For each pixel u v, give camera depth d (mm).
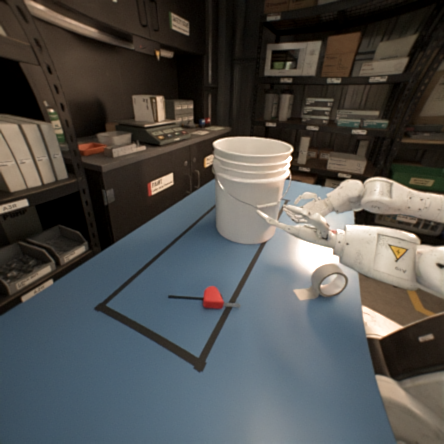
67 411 483
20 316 638
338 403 493
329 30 2345
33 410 495
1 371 551
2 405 511
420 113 2271
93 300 659
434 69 1731
